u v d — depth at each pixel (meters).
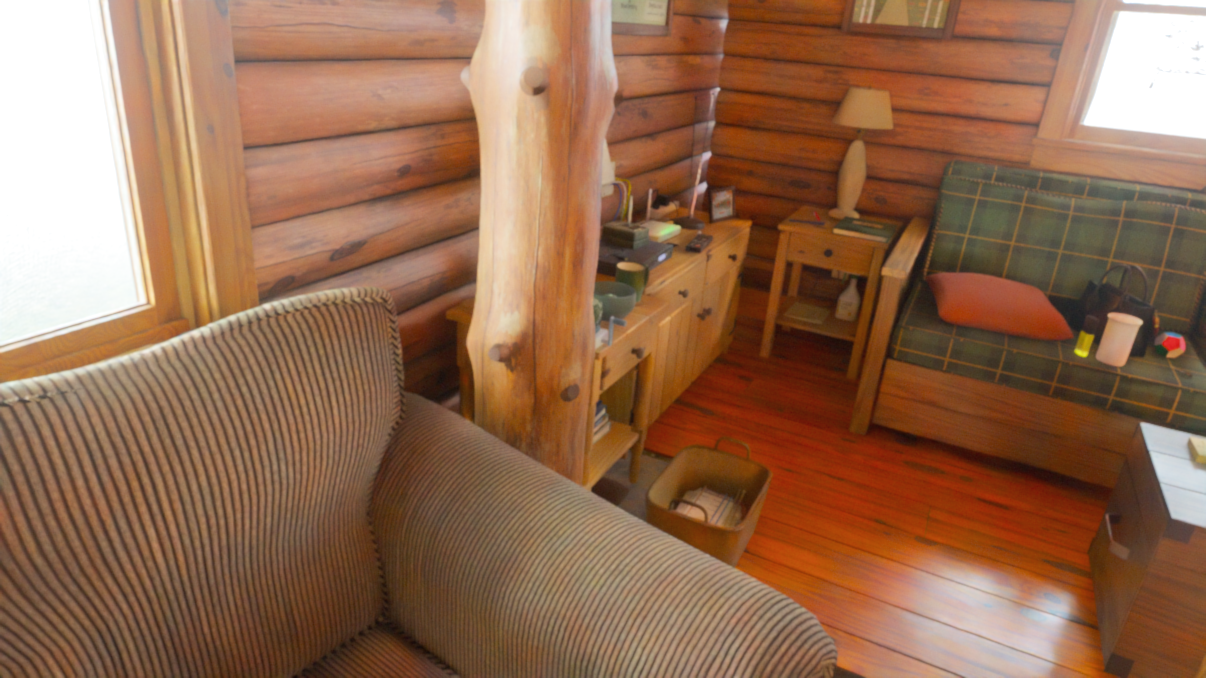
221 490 1.018
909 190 3.363
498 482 1.209
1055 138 3.031
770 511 2.315
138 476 0.947
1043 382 2.469
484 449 1.283
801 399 3.037
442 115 1.890
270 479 1.073
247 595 1.053
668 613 0.978
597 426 2.257
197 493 0.995
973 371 2.556
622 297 1.966
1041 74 3.007
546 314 1.426
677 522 1.957
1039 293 2.713
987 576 2.107
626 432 2.322
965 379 2.591
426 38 1.764
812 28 3.345
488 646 1.140
